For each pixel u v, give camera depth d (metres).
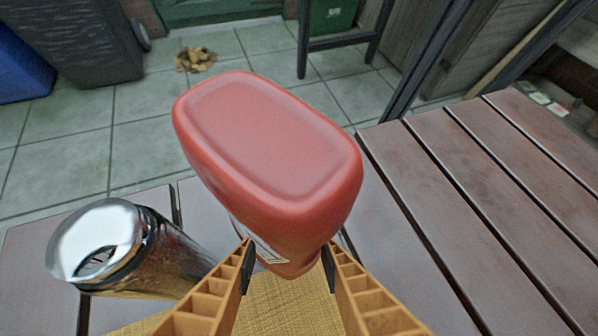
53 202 0.949
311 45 1.290
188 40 1.636
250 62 1.535
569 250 0.228
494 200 0.254
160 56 1.521
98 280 0.092
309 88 1.422
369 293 0.083
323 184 0.067
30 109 1.213
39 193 0.967
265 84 0.093
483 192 0.259
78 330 0.176
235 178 0.067
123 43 1.182
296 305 0.189
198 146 0.074
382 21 1.341
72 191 0.980
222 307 0.076
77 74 1.211
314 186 0.067
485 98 0.350
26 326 0.174
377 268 0.209
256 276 0.199
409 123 0.312
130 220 0.101
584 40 0.962
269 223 0.065
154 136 1.161
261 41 1.680
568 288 0.208
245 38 1.689
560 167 0.289
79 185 0.996
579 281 0.212
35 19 0.969
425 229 0.232
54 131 1.146
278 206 0.062
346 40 1.353
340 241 0.221
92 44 1.120
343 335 0.180
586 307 0.201
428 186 0.259
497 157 0.288
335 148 0.076
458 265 0.214
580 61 1.220
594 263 0.228
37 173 1.017
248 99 0.088
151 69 1.444
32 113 1.200
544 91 1.272
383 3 1.286
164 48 1.570
